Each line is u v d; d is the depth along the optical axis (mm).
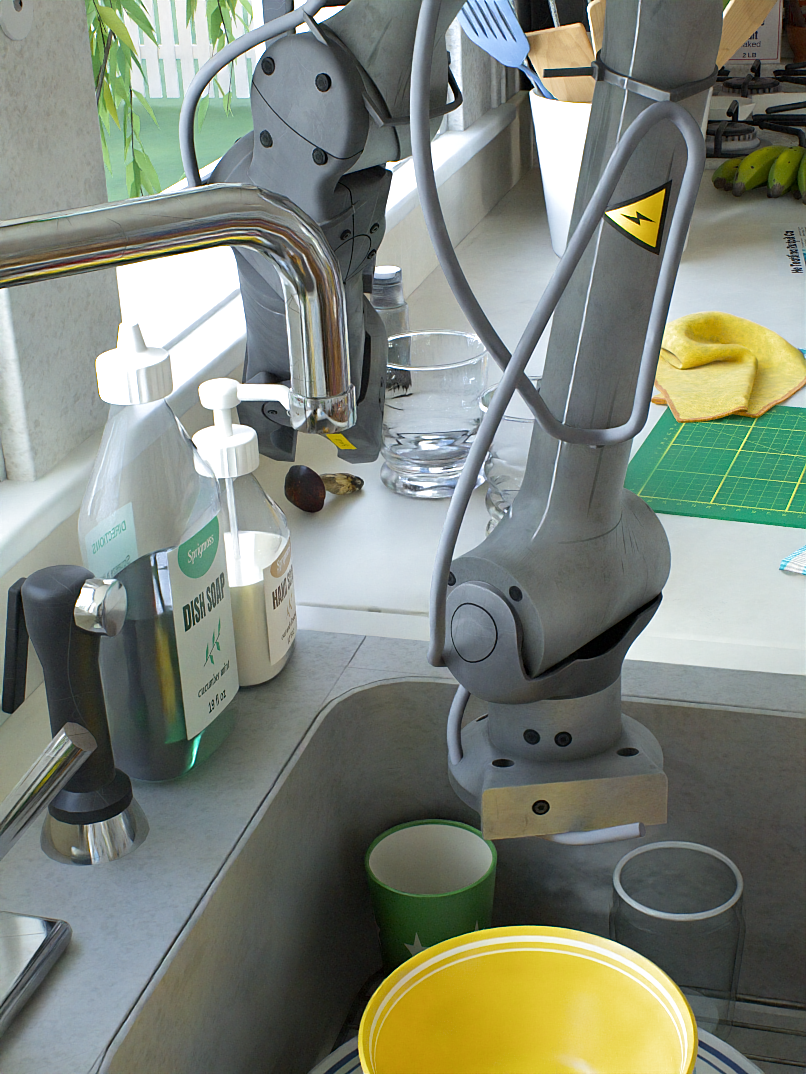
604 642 819
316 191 764
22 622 755
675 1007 758
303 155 754
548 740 793
